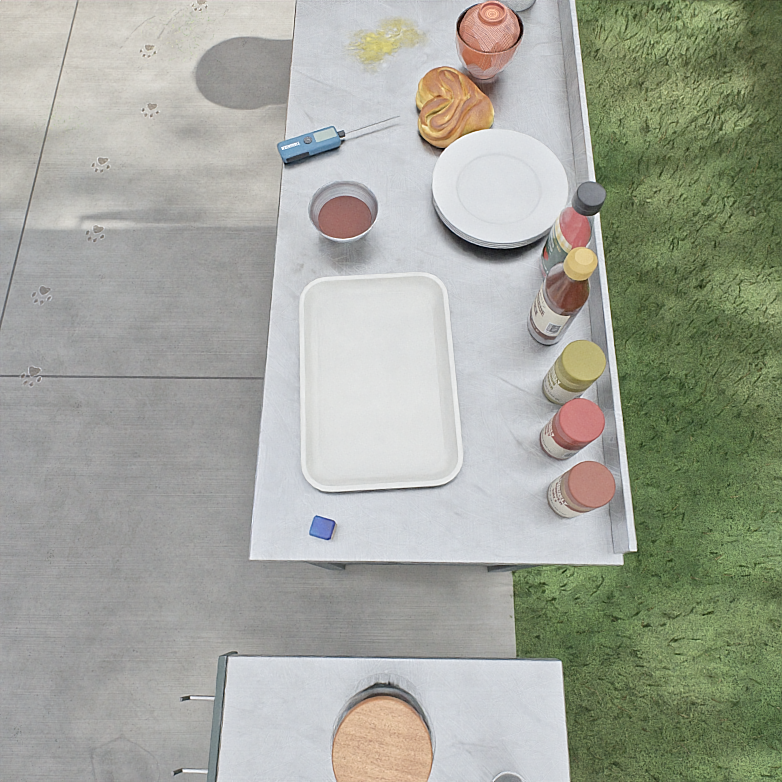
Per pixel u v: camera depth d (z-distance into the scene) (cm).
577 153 103.7
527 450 89.3
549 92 110.6
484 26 101.8
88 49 233.3
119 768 156.0
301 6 117.6
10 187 213.2
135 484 179.4
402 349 94.0
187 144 218.7
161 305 198.2
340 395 91.7
